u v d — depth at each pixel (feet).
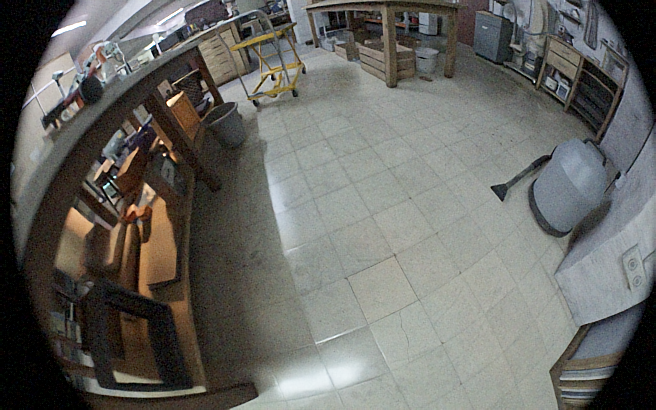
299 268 2.559
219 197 3.550
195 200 3.633
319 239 2.768
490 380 1.218
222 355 1.881
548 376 0.808
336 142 3.897
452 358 1.568
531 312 1.541
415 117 4.077
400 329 1.927
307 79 6.211
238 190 3.565
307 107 4.932
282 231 2.923
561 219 1.660
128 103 1.317
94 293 0.771
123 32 5.749
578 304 1.081
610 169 2.115
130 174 3.154
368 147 3.685
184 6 10.887
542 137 3.273
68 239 1.585
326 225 2.879
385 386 1.535
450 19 3.655
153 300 1.475
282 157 3.888
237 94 6.758
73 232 1.803
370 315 2.087
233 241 2.934
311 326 2.094
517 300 1.719
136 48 12.407
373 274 2.378
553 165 1.722
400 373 1.604
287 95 5.637
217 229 3.115
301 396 1.548
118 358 0.982
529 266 1.913
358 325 2.037
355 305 2.186
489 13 4.566
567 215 1.543
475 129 3.646
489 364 1.362
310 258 2.622
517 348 1.337
